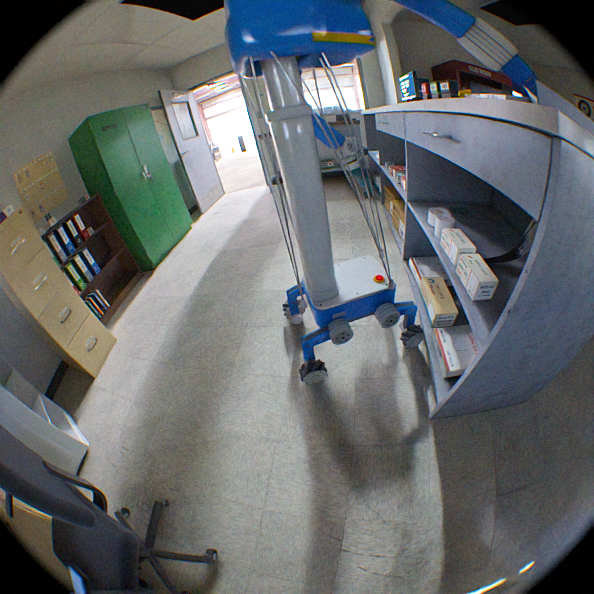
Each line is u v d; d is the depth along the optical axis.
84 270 1.417
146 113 1.583
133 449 0.832
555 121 0.079
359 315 0.923
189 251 2.277
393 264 1.488
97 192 1.506
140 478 0.715
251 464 0.771
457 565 0.261
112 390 1.125
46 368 1.100
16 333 0.822
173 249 2.445
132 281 2.003
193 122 2.613
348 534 0.510
